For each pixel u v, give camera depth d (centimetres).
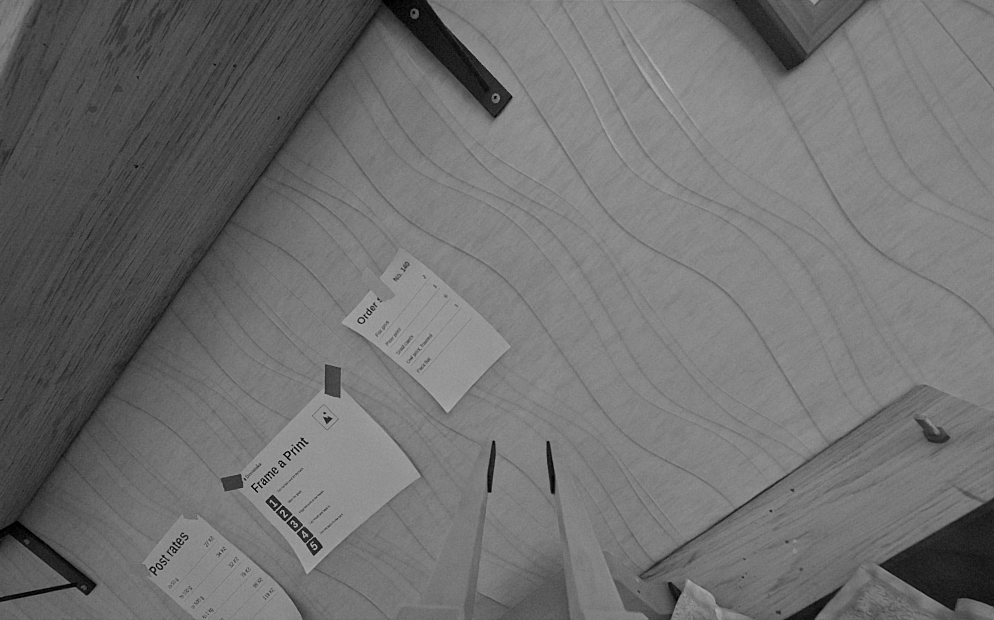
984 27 26.9
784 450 35.2
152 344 40.0
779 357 33.4
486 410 37.5
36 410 34.9
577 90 30.5
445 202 33.5
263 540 44.2
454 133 32.2
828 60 28.3
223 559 45.2
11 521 46.5
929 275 30.7
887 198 29.8
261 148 32.1
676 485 37.1
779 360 33.4
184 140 25.9
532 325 35.1
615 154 31.2
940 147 28.7
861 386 33.2
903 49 27.7
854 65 28.2
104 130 21.6
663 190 31.4
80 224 24.7
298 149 33.9
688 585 31.1
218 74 24.3
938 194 29.4
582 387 35.9
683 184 31.2
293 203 35.0
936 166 29.0
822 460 33.8
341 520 41.8
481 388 37.1
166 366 40.4
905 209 29.9
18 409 33.0
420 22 30.1
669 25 28.9
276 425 40.5
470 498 15.1
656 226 32.1
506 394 36.9
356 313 36.3
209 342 39.2
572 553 12.1
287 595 44.8
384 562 43.0
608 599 10.4
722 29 28.6
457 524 13.5
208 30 21.9
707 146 30.4
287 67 28.0
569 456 37.7
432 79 31.5
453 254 34.5
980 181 28.9
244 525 44.0
